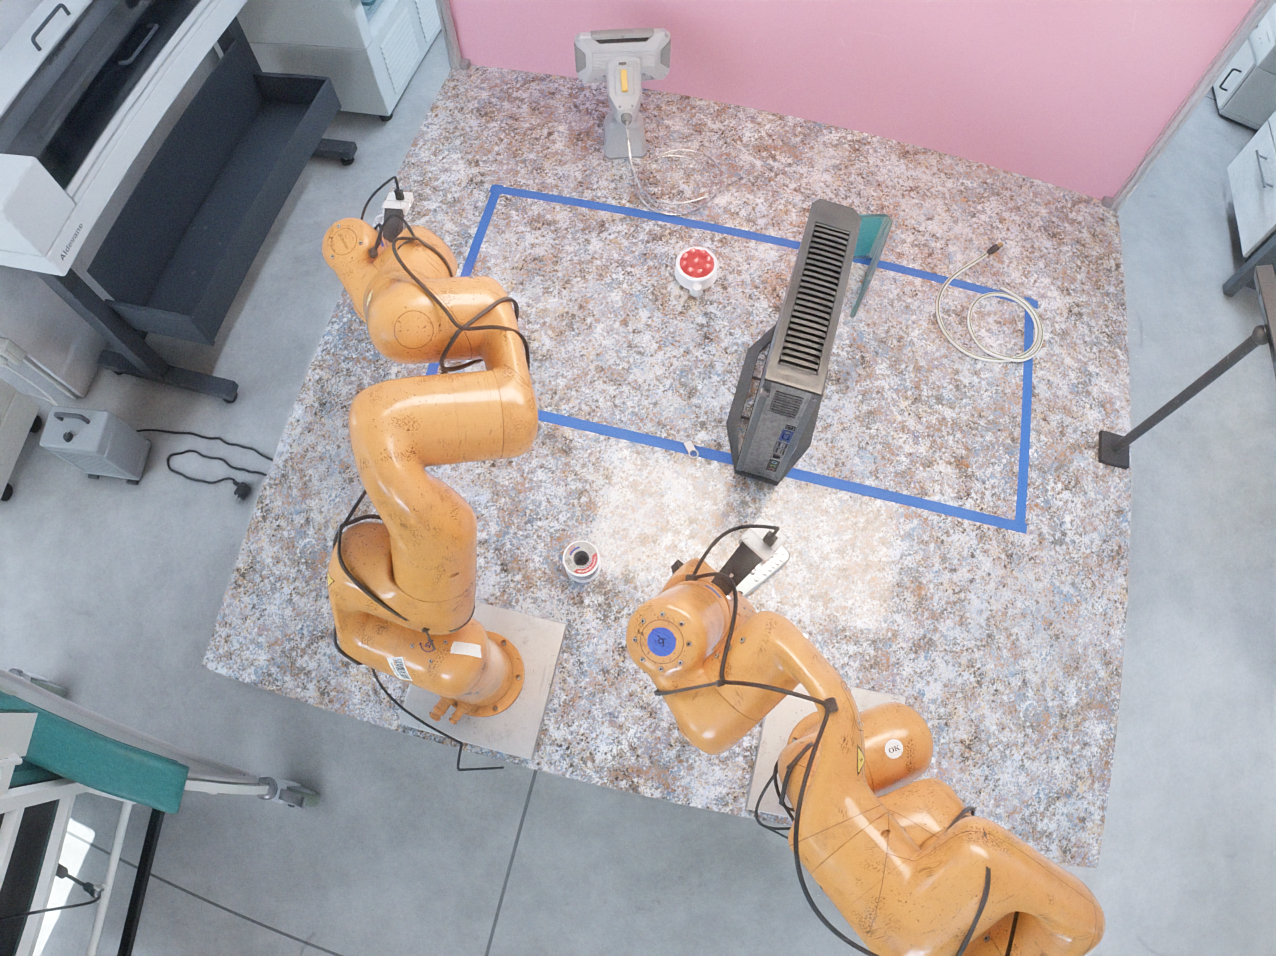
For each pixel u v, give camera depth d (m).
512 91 1.550
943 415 1.322
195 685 1.879
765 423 1.083
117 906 1.670
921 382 1.341
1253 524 2.082
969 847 0.548
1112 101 1.261
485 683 0.980
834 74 1.409
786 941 1.715
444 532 0.718
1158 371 2.246
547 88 1.554
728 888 1.758
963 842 0.554
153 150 2.147
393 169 2.430
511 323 0.765
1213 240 2.442
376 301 0.748
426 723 1.079
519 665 1.147
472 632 0.878
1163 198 2.492
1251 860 1.750
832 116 1.512
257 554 1.217
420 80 2.570
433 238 0.924
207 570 1.983
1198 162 2.572
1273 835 1.771
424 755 1.847
